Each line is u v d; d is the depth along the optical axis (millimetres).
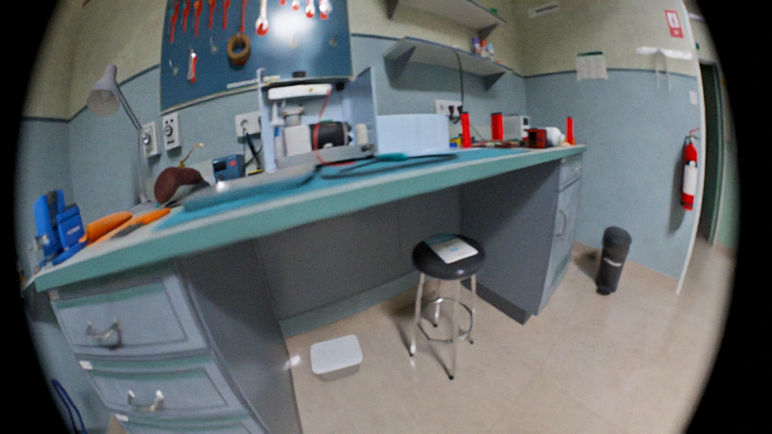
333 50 916
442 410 703
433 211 1291
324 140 599
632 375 353
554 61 1338
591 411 386
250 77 776
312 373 945
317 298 1046
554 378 636
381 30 1015
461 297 1374
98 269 123
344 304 1191
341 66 949
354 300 1216
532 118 1728
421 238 1283
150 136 562
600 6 712
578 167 853
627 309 686
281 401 547
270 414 401
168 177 373
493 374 796
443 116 878
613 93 900
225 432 274
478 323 1126
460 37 1259
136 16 387
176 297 223
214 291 342
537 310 908
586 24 912
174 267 219
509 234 1059
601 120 1070
